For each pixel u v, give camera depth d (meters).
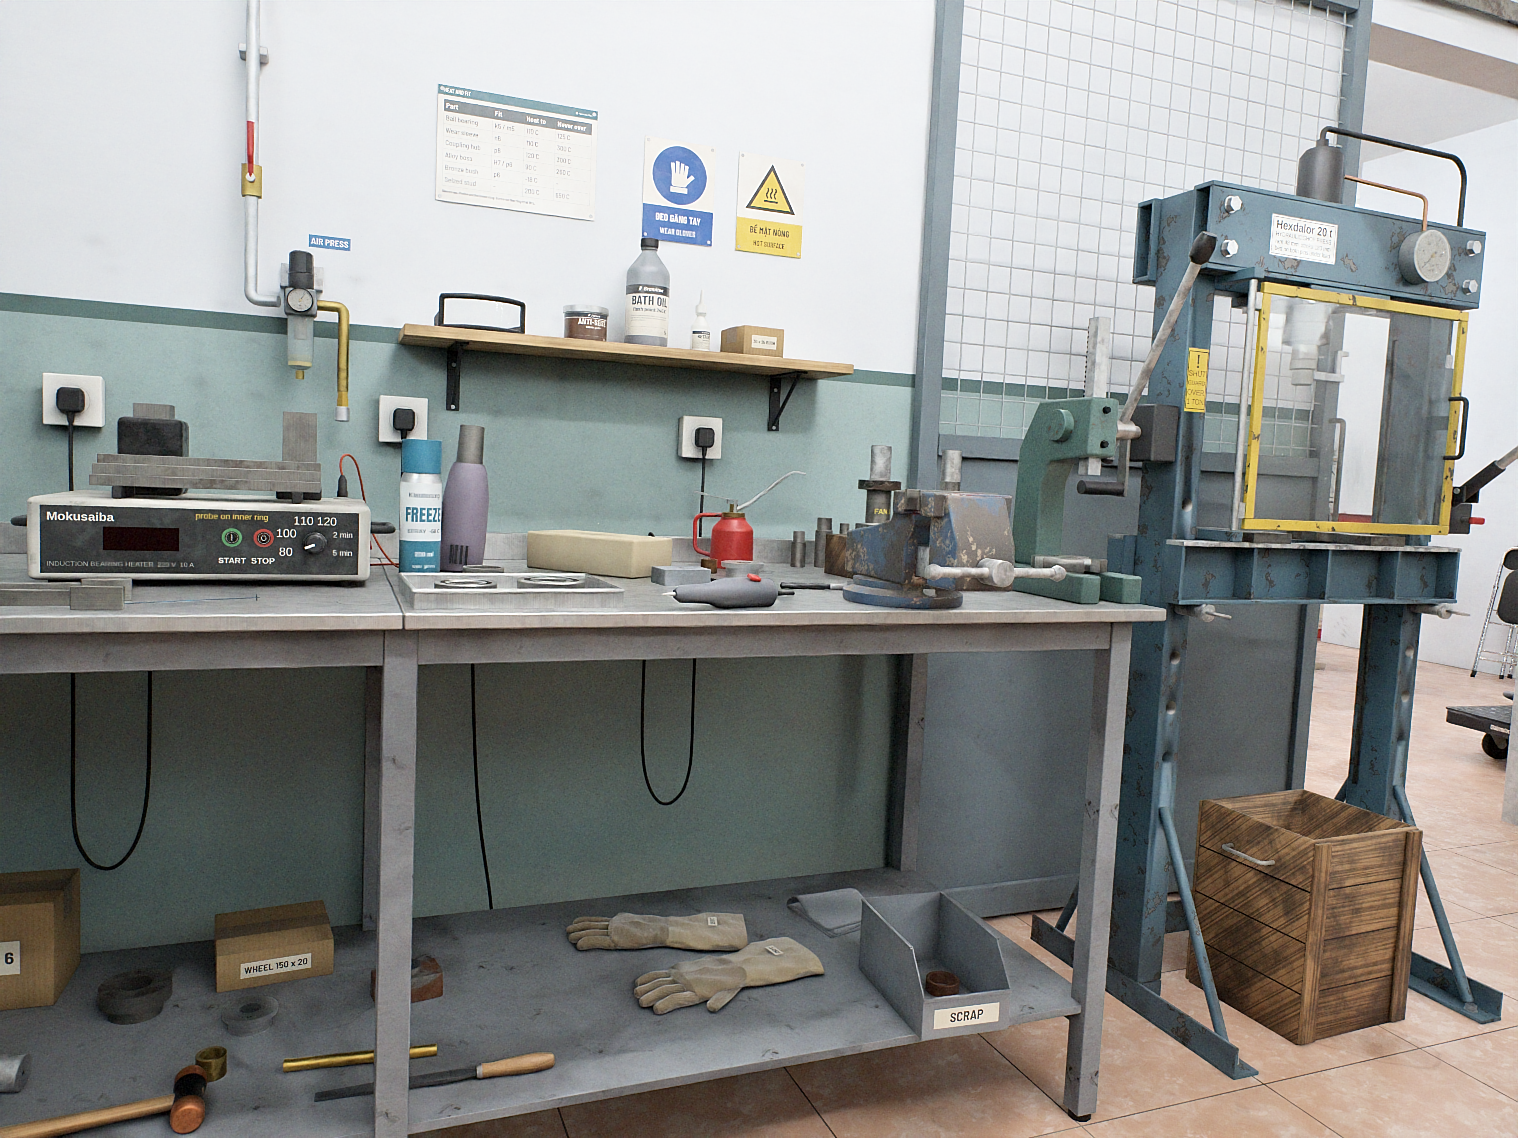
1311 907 2.000
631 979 1.751
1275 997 2.071
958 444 2.377
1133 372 2.601
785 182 2.218
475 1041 1.542
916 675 2.262
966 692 2.464
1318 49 2.728
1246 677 2.785
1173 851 2.067
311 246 1.899
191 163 1.819
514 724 2.112
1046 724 2.558
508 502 2.069
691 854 2.279
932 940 1.866
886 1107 1.766
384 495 1.983
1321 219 2.056
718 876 2.307
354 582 1.477
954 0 2.275
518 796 2.128
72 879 1.663
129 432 1.457
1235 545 2.039
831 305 2.286
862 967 1.813
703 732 2.264
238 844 1.943
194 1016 1.574
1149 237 2.143
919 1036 1.607
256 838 1.953
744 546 1.993
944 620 1.514
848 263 2.292
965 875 2.509
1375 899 2.082
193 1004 1.608
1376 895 2.082
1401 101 6.372
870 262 2.311
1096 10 2.427
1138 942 2.122
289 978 1.690
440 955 1.804
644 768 2.141
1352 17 2.719
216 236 1.843
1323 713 5.198
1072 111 2.469
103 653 1.167
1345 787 2.459
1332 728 4.865
